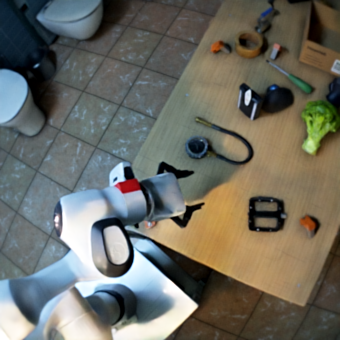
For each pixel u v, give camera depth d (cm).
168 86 199.9
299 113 93.4
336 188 84.4
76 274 57.0
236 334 147.9
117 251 50.9
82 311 59.8
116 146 192.6
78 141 198.1
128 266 51.9
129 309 86.7
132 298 91.2
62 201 51.4
